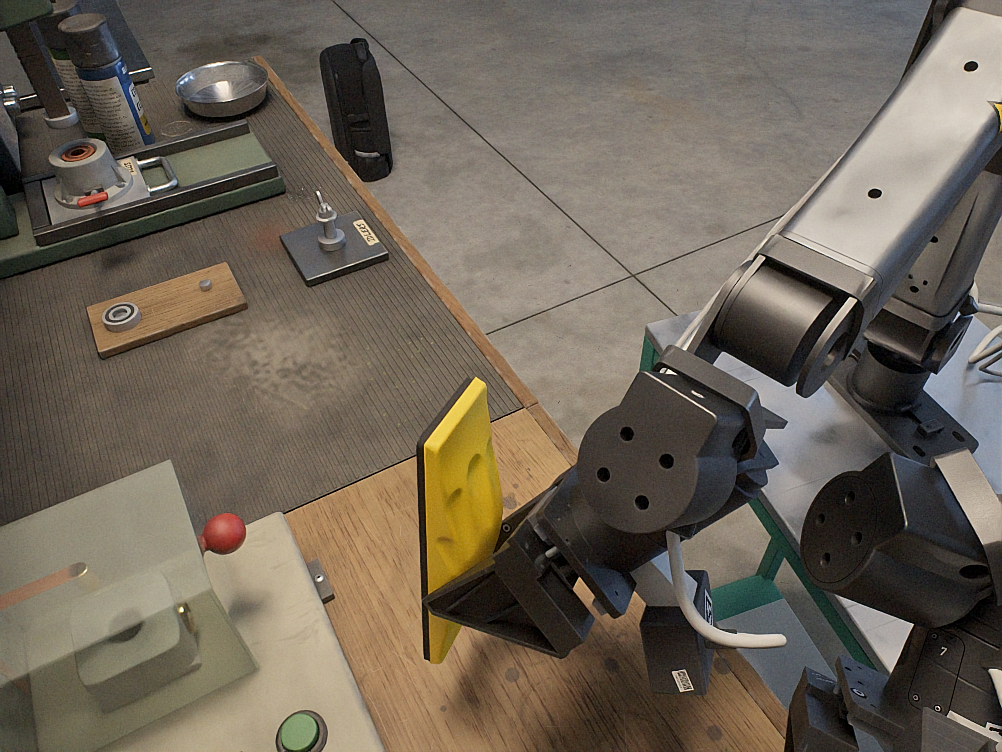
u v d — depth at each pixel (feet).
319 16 12.574
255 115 4.118
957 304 2.098
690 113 9.969
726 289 1.345
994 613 1.183
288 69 11.235
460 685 1.967
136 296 3.029
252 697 1.733
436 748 1.863
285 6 12.917
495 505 1.585
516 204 8.649
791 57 11.008
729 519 5.709
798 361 1.319
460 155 9.418
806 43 11.313
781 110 9.951
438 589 1.538
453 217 8.510
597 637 2.044
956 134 1.322
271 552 1.991
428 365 2.774
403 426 2.577
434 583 1.555
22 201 3.422
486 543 1.558
